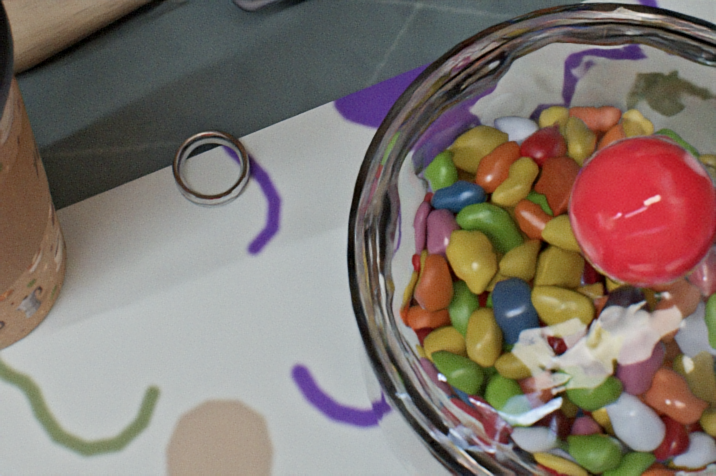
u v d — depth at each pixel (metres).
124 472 0.446
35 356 0.462
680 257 0.334
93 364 0.461
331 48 0.513
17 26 0.491
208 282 0.473
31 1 0.496
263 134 0.497
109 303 0.470
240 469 0.447
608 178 0.337
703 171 0.340
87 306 0.469
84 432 0.452
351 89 0.506
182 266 0.476
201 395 0.457
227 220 0.483
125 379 0.459
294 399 0.457
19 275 0.418
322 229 0.482
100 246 0.478
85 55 0.511
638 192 0.332
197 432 0.452
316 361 0.462
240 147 0.485
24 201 0.392
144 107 0.503
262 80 0.508
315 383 0.459
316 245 0.479
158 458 0.448
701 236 0.334
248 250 0.478
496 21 0.519
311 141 0.496
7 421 0.453
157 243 0.479
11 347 0.463
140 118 0.501
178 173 0.481
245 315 0.468
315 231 0.481
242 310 0.469
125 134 0.498
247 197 0.486
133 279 0.473
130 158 0.494
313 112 0.500
